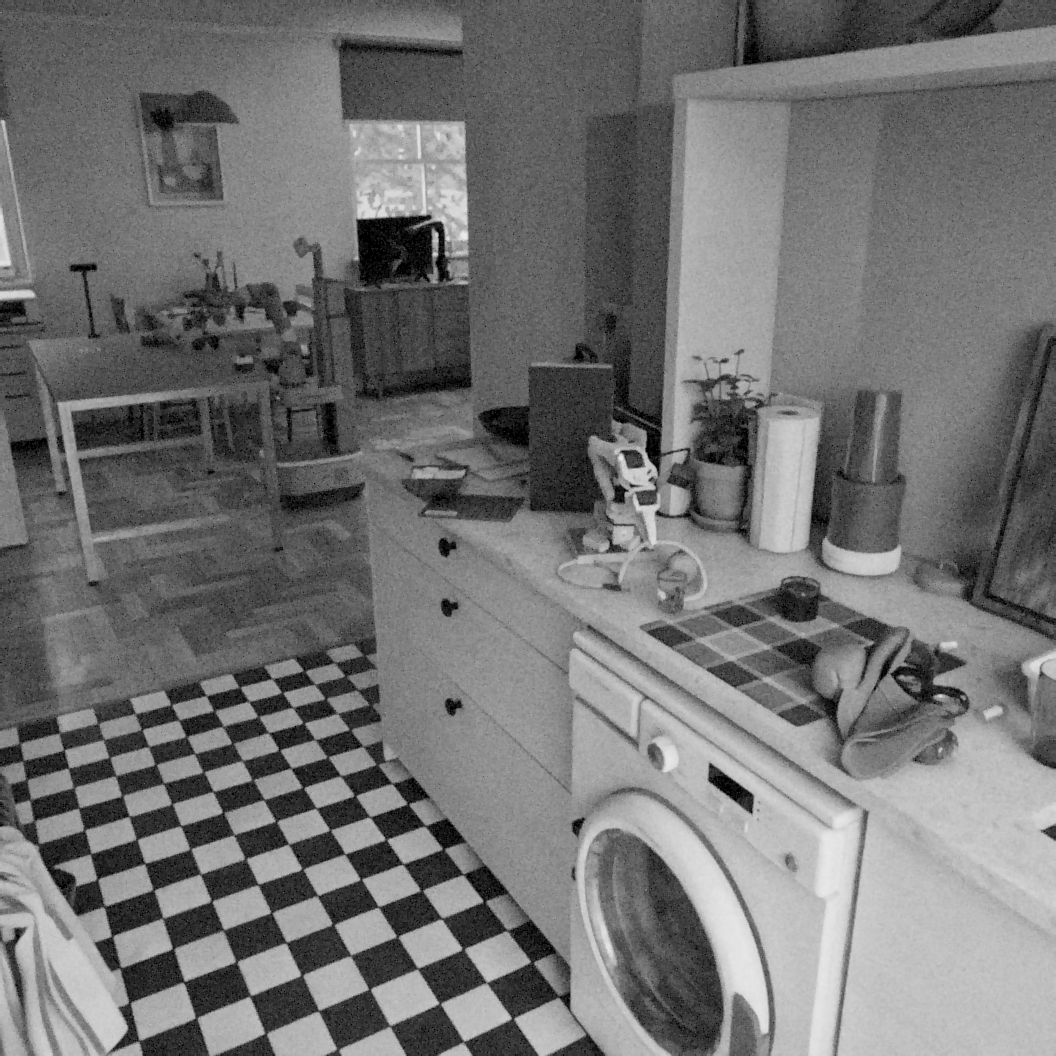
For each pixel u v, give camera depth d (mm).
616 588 1708
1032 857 1051
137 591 3985
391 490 2350
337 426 4968
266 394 4154
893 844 1180
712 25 1955
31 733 2982
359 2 6753
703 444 2076
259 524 4729
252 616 3754
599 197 2610
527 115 2850
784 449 1813
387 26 6893
